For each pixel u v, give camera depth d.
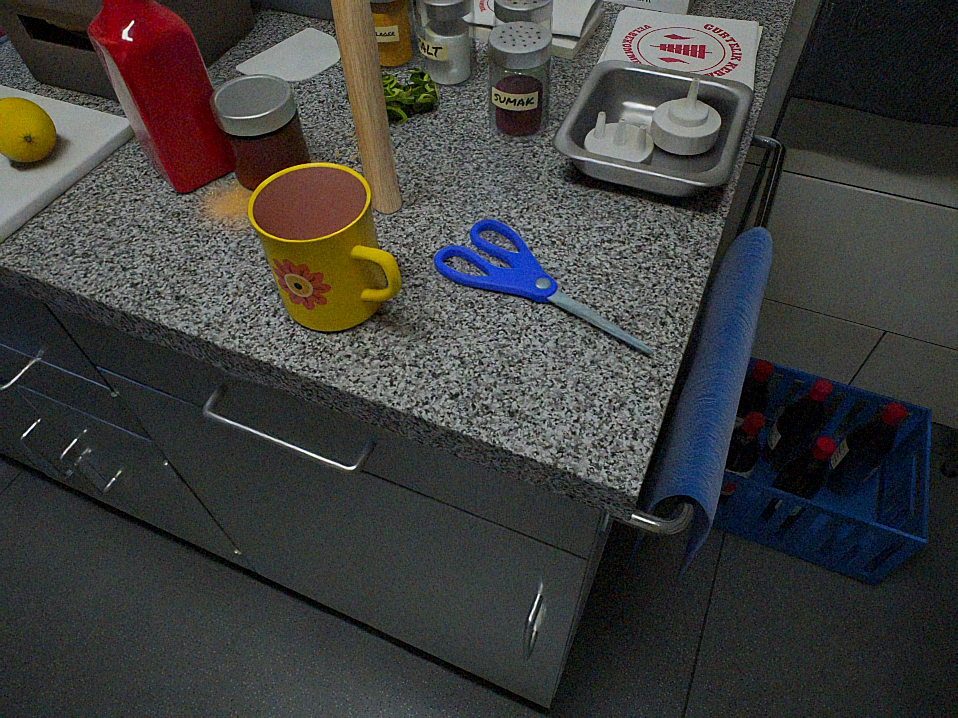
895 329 1.314
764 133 1.132
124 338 0.658
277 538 1.001
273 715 1.225
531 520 0.587
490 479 0.560
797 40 1.007
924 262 1.186
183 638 1.313
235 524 1.044
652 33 0.794
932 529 1.408
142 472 1.039
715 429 0.608
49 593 1.374
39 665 1.289
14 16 0.708
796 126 1.102
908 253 1.186
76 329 0.694
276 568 1.160
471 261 0.575
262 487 0.840
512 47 0.620
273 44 0.824
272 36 0.836
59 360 0.793
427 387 0.501
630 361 0.511
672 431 0.665
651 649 1.278
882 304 1.284
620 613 1.320
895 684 1.230
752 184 1.210
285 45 0.817
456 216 0.619
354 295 0.511
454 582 0.809
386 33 0.740
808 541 1.388
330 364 0.517
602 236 0.597
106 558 1.417
